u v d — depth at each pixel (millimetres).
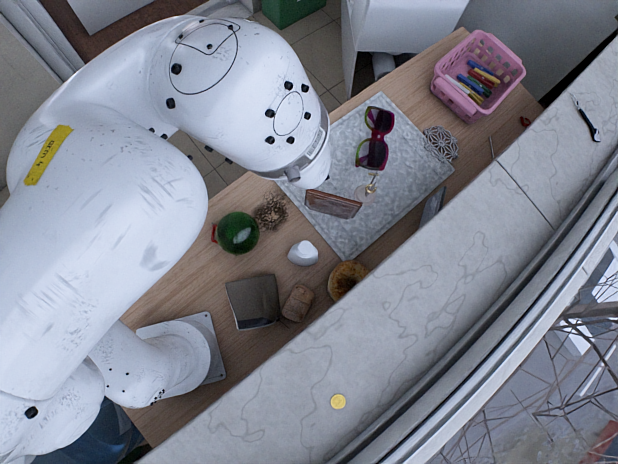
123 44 187
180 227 161
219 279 667
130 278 150
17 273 120
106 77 180
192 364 531
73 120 154
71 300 132
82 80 173
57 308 129
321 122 241
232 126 177
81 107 165
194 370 551
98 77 177
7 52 1005
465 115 782
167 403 607
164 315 644
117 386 355
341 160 734
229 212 697
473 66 811
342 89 1691
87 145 143
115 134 150
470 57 826
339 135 746
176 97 176
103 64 179
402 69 803
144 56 191
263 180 717
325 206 660
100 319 147
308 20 1781
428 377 489
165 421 599
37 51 1210
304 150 236
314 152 248
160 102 195
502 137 782
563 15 1114
